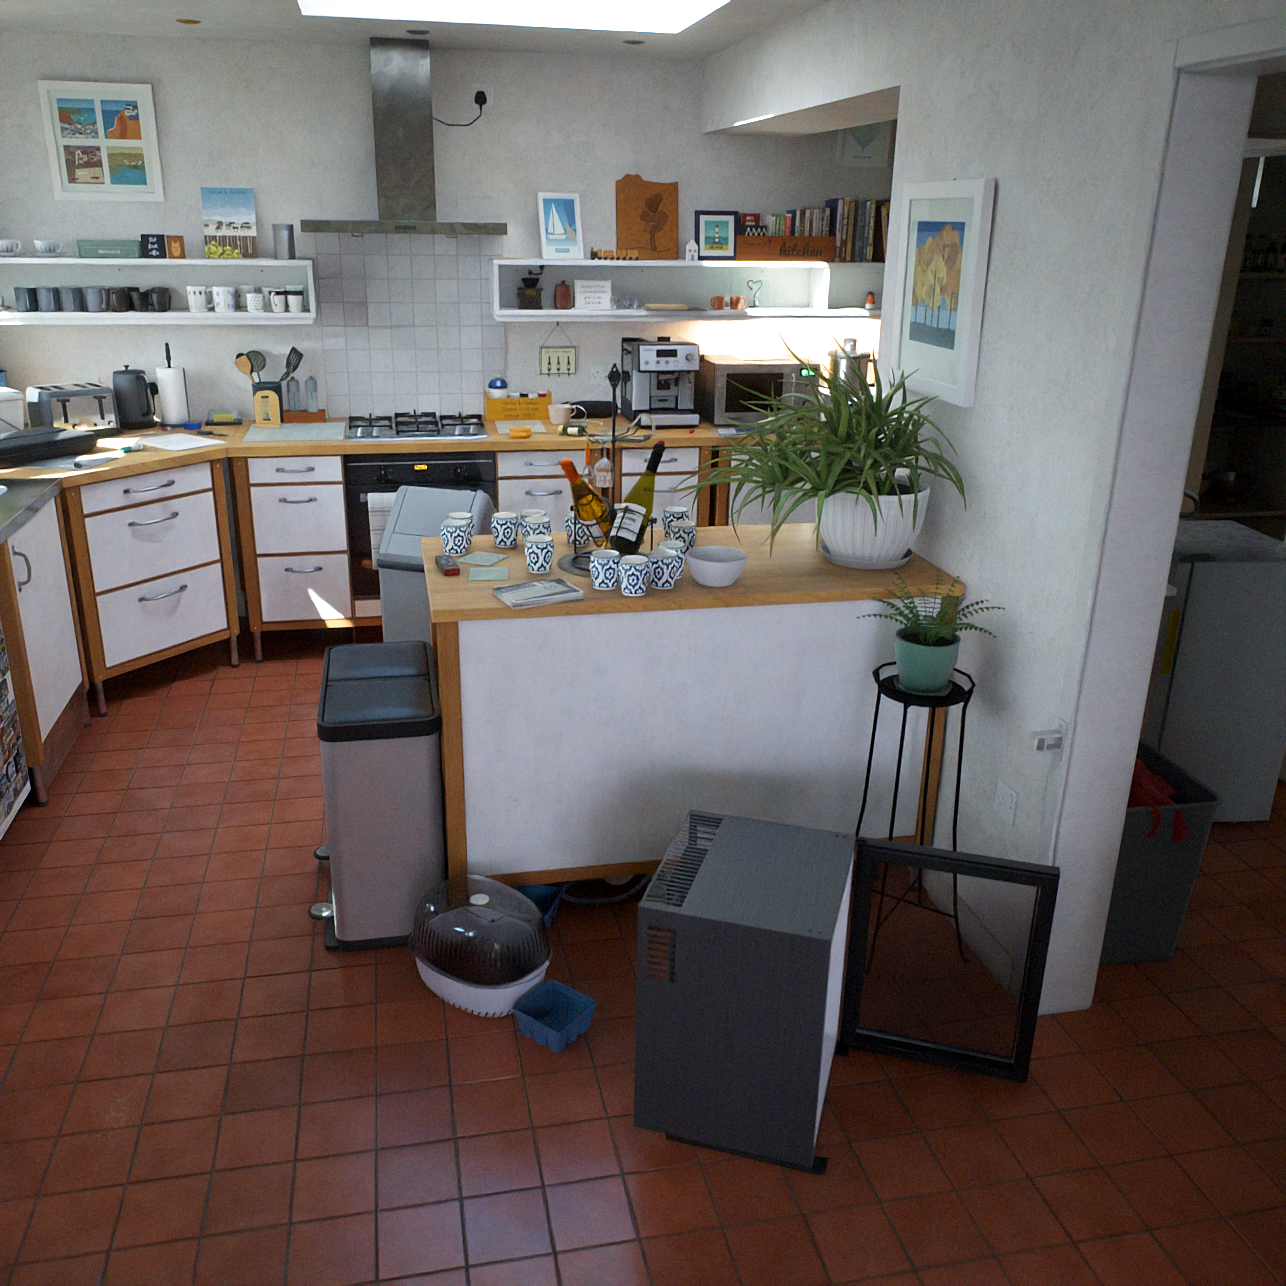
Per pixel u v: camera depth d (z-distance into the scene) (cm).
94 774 384.0
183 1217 215.5
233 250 478.6
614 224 511.8
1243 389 588.7
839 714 300.6
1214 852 347.4
